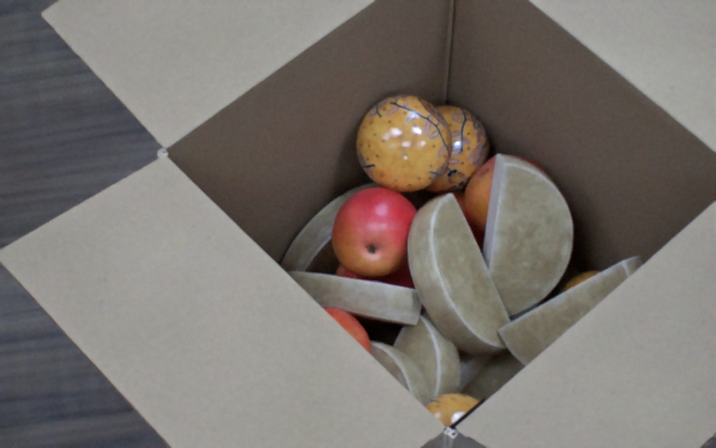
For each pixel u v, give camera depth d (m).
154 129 1.206
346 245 1.356
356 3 1.271
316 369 1.101
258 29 1.252
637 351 1.084
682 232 1.164
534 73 1.341
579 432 1.043
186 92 1.222
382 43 1.331
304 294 1.139
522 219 1.359
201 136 1.224
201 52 1.239
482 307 1.345
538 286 1.382
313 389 1.091
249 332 1.112
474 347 1.340
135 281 1.125
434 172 1.370
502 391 1.097
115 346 1.089
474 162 1.426
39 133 1.572
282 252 1.454
